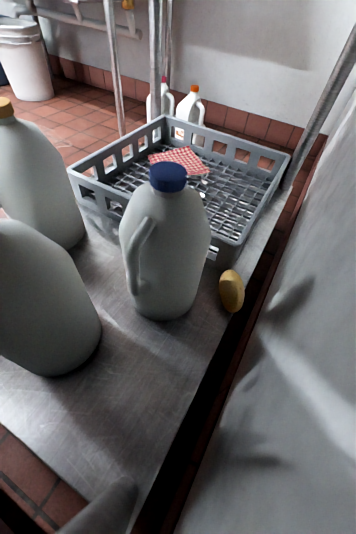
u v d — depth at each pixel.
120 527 0.170
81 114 1.563
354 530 0.093
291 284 0.414
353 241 0.238
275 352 0.309
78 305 0.319
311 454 0.140
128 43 1.565
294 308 0.324
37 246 0.253
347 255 0.236
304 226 0.592
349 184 0.366
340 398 0.140
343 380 0.145
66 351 0.342
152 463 0.340
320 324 0.217
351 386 0.136
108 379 0.402
